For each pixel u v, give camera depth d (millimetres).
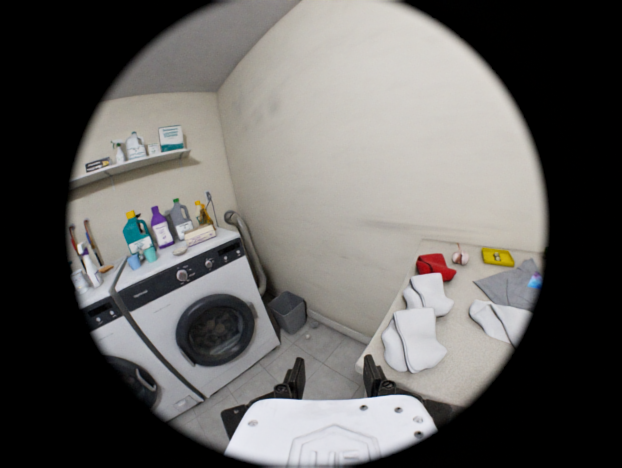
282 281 1625
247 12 543
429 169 553
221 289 858
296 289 1499
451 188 517
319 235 1078
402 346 228
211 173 1509
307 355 1106
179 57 713
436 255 453
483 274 356
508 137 314
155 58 610
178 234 955
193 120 1287
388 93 540
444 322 280
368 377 109
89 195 737
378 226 790
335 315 1249
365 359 127
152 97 961
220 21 551
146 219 1118
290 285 1546
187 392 657
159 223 864
